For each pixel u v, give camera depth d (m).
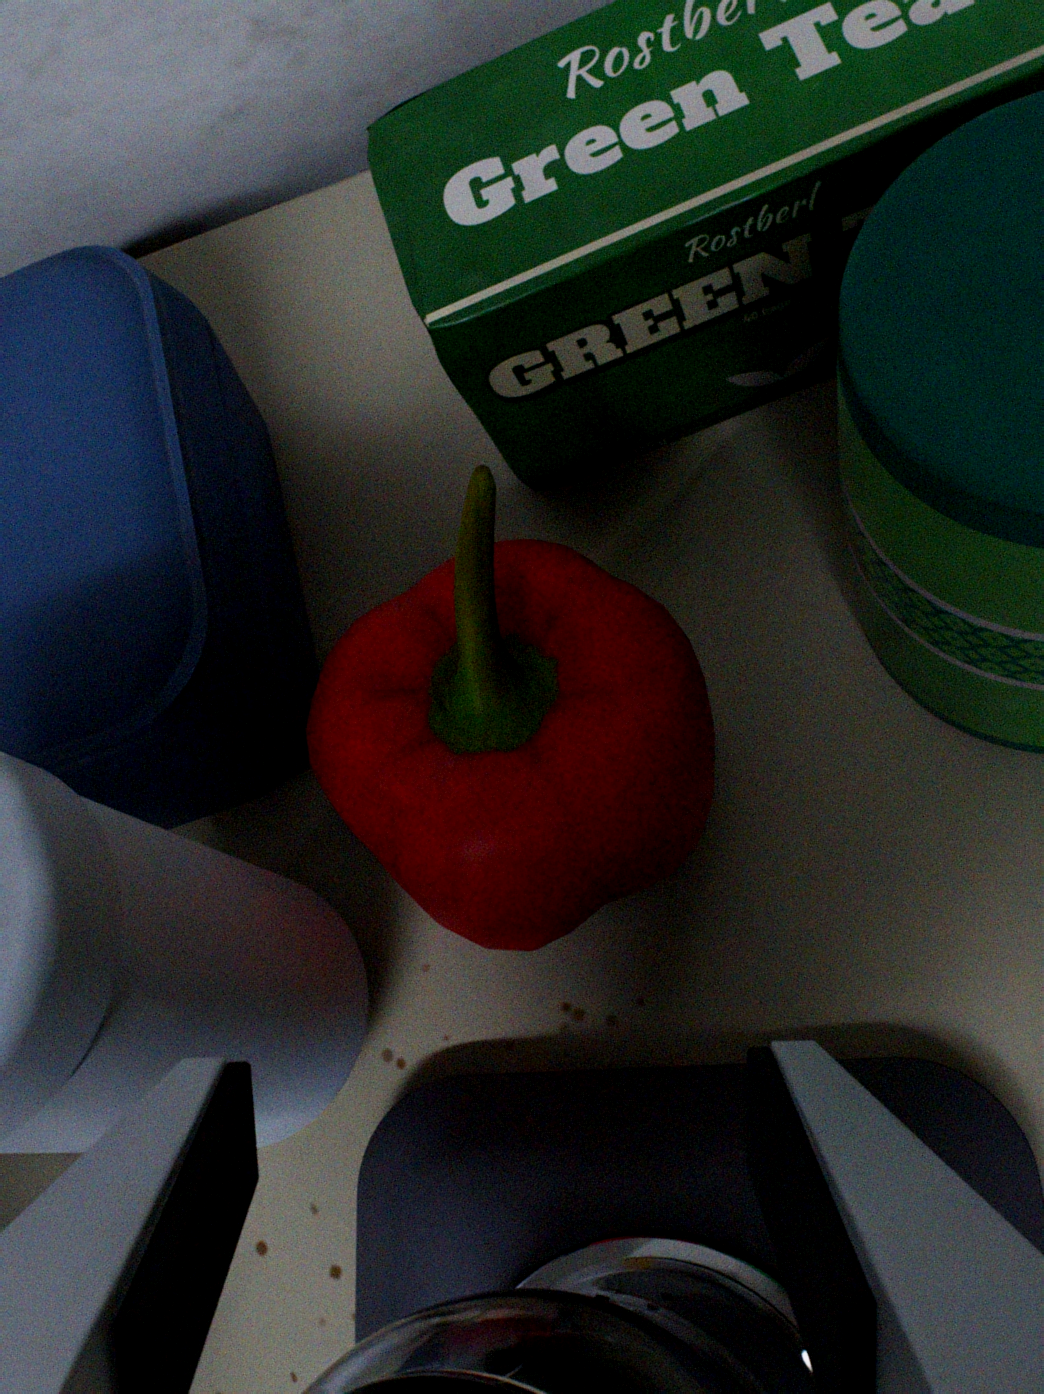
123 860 0.221
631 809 0.248
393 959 0.319
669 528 0.333
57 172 0.400
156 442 0.299
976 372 0.204
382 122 0.302
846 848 0.295
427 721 0.263
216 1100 0.102
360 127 0.405
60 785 0.217
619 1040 0.297
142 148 0.397
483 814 0.246
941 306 0.209
